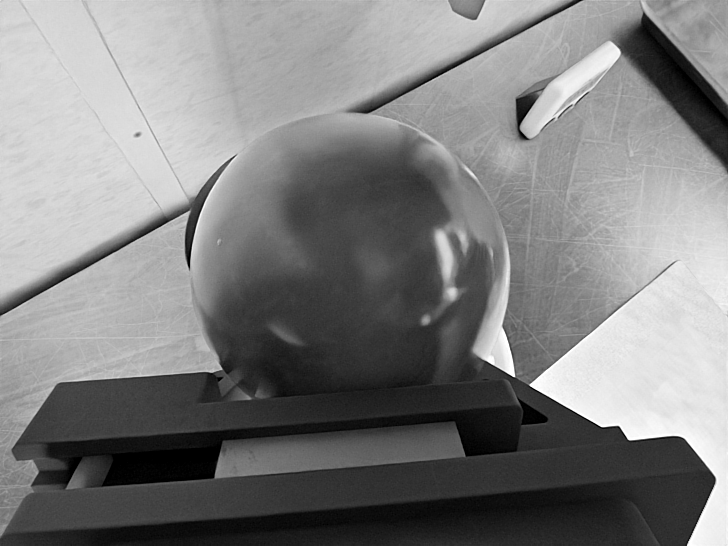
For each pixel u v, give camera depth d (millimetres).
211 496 72
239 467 79
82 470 82
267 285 89
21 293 360
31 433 84
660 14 471
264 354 92
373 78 404
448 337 95
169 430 84
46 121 245
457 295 94
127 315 337
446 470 74
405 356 92
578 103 416
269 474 75
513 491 70
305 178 93
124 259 348
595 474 72
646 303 383
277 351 91
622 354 369
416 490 71
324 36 321
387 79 420
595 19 461
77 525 68
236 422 85
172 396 91
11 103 224
